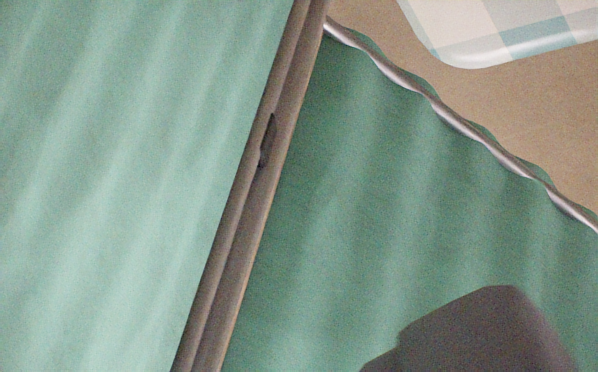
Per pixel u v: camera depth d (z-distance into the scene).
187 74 0.942
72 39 0.747
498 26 0.668
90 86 0.791
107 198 0.828
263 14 1.119
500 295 0.081
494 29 0.670
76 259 0.784
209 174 1.018
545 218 1.325
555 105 1.673
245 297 1.062
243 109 1.105
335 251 1.138
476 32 0.673
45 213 0.742
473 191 1.276
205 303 1.005
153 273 0.913
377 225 1.178
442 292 1.190
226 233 1.048
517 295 0.082
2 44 0.664
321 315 1.096
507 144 1.731
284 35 1.197
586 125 1.684
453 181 1.274
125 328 0.871
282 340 1.053
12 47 0.676
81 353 0.789
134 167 0.866
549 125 1.696
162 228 0.928
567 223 1.354
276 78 1.162
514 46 0.674
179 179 0.957
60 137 0.748
